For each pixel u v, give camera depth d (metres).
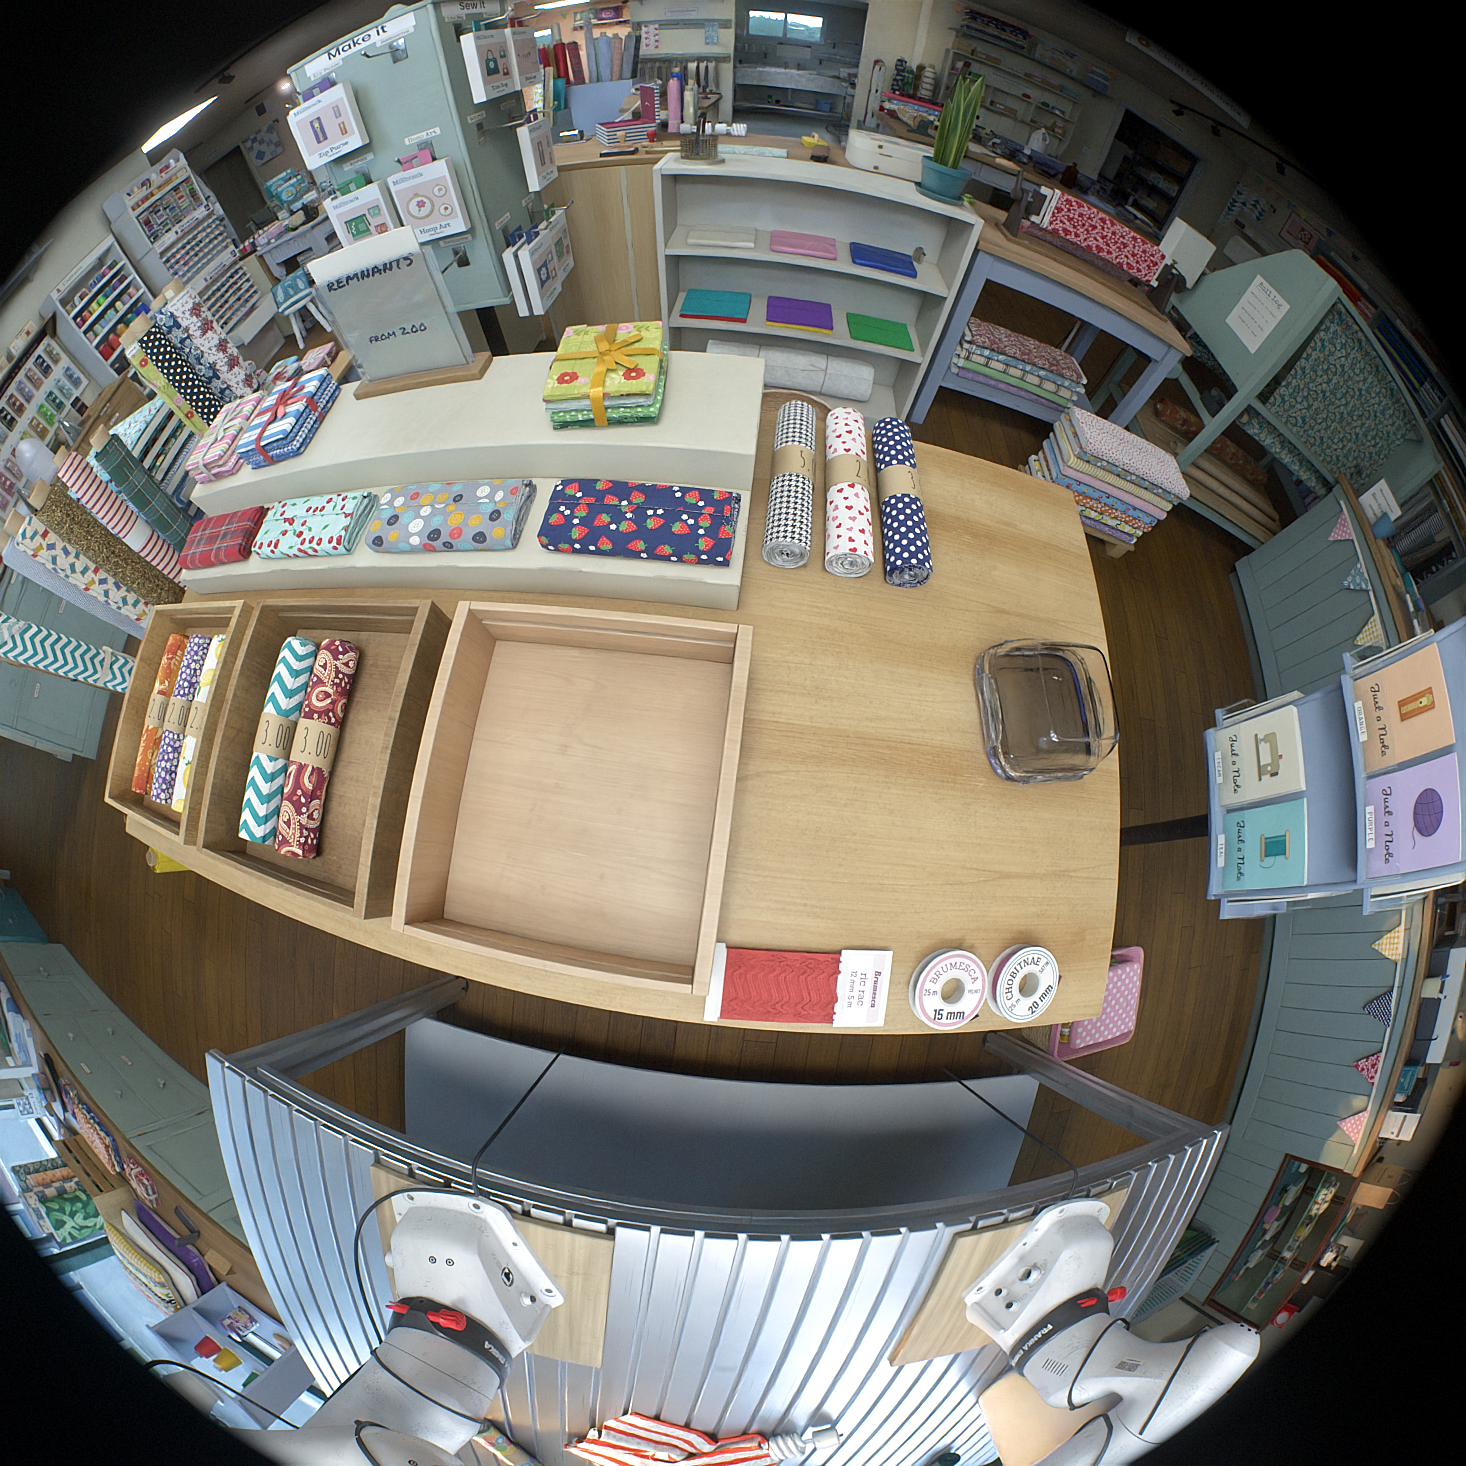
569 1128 0.867
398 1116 1.049
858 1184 0.832
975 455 1.538
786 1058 1.119
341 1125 0.381
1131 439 1.062
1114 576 1.439
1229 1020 1.058
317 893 0.383
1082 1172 0.392
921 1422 0.214
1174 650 1.380
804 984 0.431
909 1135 0.858
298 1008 1.108
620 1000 0.440
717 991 0.436
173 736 0.440
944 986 0.440
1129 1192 0.327
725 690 0.497
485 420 0.461
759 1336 0.308
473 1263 0.271
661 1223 0.369
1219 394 0.838
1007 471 0.583
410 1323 0.189
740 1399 0.267
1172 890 1.189
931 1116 0.868
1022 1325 0.211
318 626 0.502
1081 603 0.537
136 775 0.420
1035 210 0.684
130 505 0.573
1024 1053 0.918
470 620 0.443
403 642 0.510
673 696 0.495
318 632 0.515
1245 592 1.361
